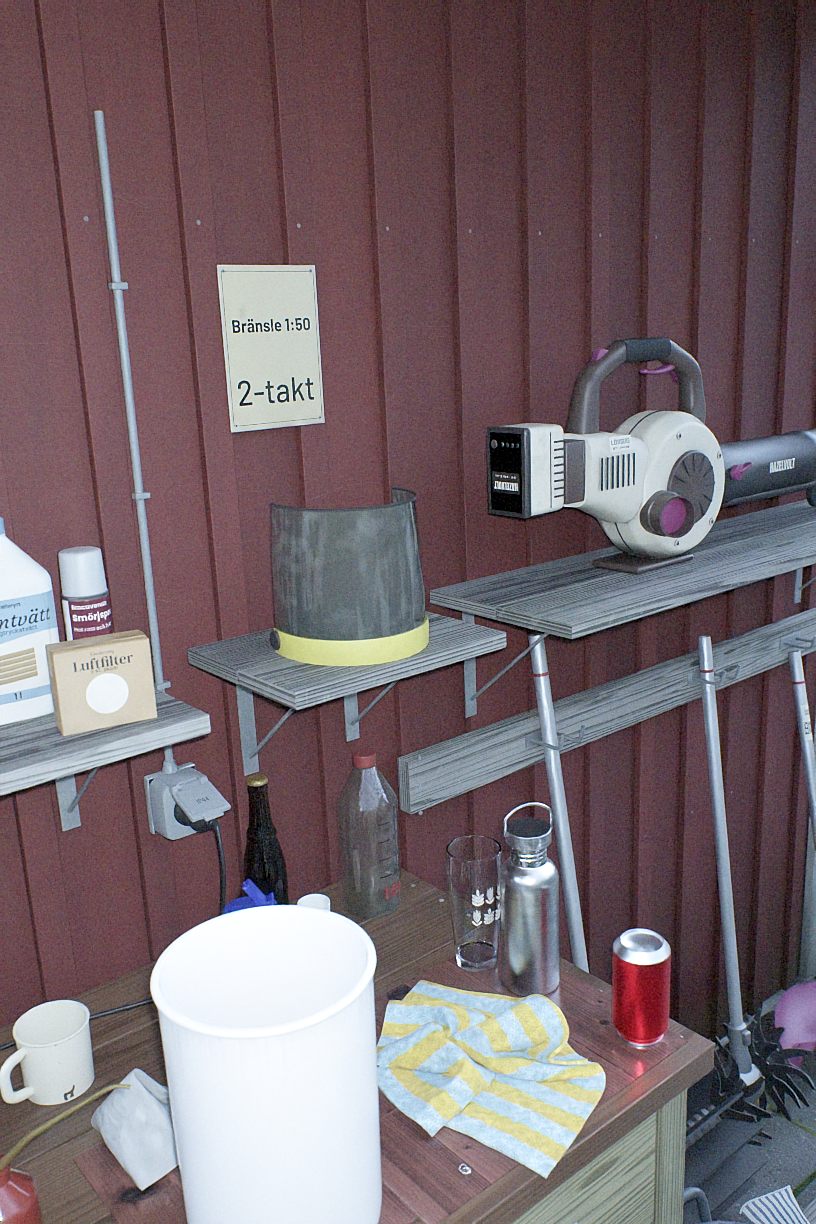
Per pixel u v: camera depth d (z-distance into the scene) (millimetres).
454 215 1580
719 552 1848
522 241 1686
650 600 1553
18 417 1235
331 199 1452
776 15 1999
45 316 1234
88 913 1409
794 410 2279
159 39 1262
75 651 1099
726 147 1974
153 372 1331
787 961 2683
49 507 1277
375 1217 989
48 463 1267
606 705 1965
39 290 1224
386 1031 1271
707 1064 1235
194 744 1467
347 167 1459
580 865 2081
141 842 1423
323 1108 899
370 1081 951
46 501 1274
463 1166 1069
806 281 2221
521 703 1885
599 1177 1152
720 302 2046
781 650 2329
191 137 1292
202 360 1354
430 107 1530
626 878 2189
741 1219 2068
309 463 1487
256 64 1346
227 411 1390
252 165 1367
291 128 1376
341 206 1464
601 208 1769
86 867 1395
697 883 2369
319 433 1488
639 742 2112
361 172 1475
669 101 1852
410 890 1603
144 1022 1319
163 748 1437
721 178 1981
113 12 1222
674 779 2237
